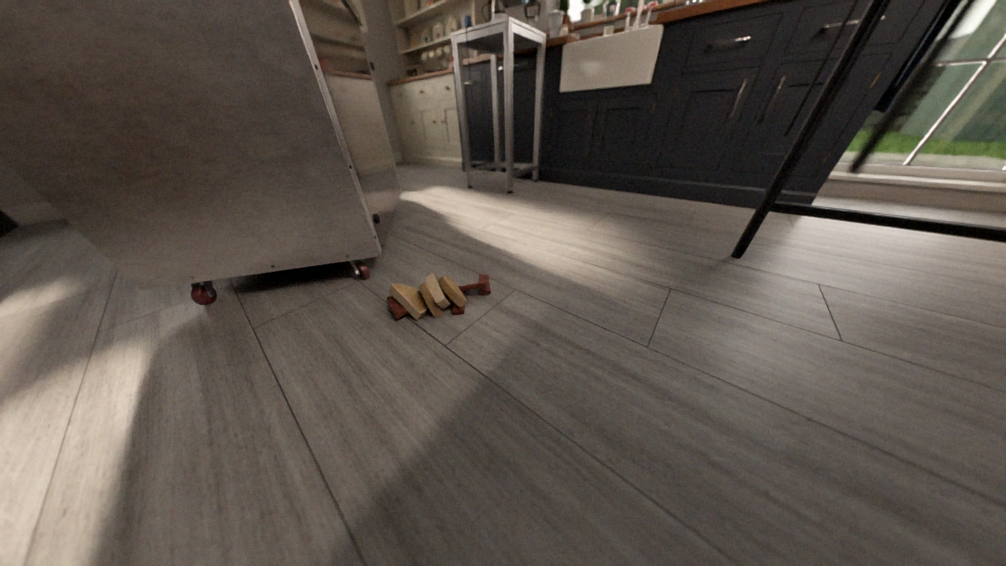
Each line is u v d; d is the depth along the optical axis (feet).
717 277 2.681
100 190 1.902
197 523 1.156
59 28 1.472
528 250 3.397
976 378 1.588
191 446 1.444
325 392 1.709
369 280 2.908
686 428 1.422
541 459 1.324
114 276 3.238
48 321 2.488
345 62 2.670
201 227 2.193
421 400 1.633
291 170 2.132
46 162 1.752
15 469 1.369
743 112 4.048
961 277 2.505
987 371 1.625
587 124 5.516
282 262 2.523
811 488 1.171
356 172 2.409
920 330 1.947
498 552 1.044
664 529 1.080
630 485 1.215
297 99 1.901
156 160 1.890
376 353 1.982
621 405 1.551
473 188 6.541
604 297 2.468
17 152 1.693
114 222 2.026
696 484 1.206
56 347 2.171
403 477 1.281
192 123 1.831
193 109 1.794
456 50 5.013
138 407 1.663
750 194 4.382
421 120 9.683
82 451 1.439
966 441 1.296
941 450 1.269
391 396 1.665
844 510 1.100
